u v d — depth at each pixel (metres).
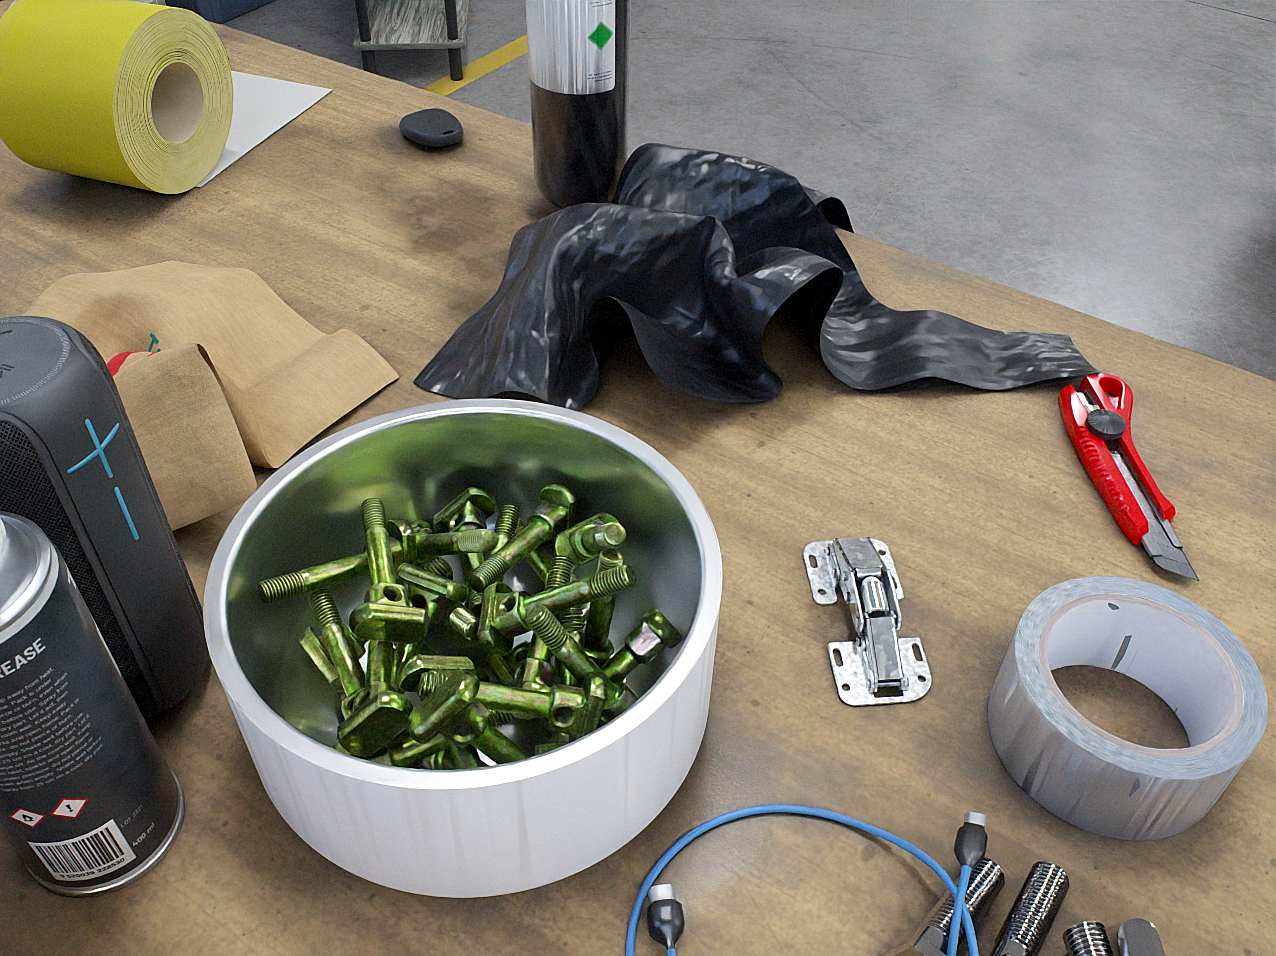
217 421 0.536
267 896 0.427
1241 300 2.274
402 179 0.838
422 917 0.423
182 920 0.419
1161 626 0.485
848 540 0.551
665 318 0.697
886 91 2.965
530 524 0.505
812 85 2.981
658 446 0.623
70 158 0.767
